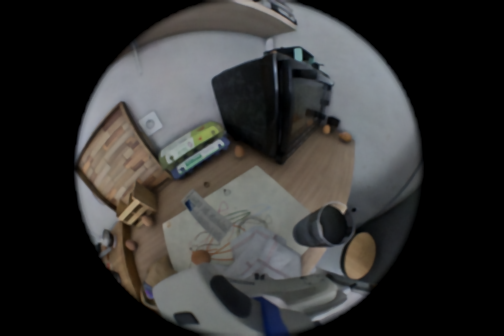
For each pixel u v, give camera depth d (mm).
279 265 139
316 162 326
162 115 268
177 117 317
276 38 270
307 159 343
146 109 207
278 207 244
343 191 228
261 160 373
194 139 315
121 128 151
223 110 356
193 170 392
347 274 157
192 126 385
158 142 307
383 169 267
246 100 236
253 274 118
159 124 271
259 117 246
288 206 241
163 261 140
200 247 190
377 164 302
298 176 299
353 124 350
